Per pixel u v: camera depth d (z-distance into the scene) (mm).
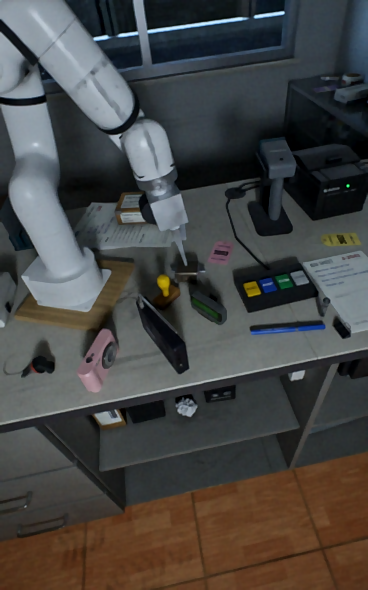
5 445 633
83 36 438
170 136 2152
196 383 582
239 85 2014
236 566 1084
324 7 1818
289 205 949
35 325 710
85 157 2150
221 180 2433
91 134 2060
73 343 667
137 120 551
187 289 746
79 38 434
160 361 619
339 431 1257
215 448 1254
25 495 840
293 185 938
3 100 565
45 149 627
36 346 670
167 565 1101
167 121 2085
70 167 2178
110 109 484
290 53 1970
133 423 998
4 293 726
